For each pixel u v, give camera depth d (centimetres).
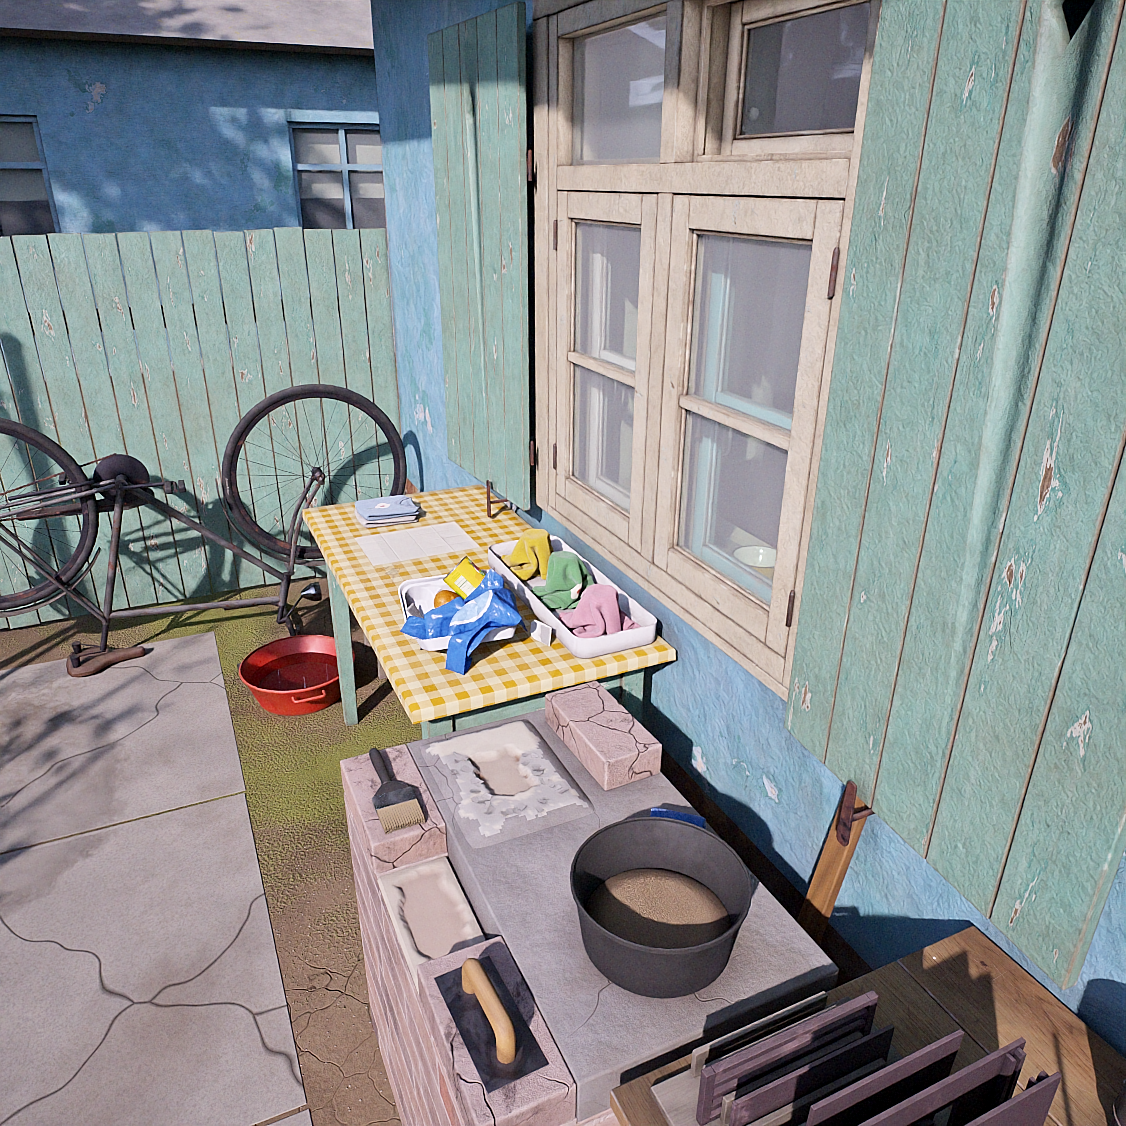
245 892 220.3
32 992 192.8
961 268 95.6
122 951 203.2
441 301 258.7
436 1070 115.7
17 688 308.0
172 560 360.7
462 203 232.2
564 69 189.0
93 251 307.9
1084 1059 102.0
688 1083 98.0
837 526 122.5
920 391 104.0
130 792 256.1
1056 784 93.5
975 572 100.0
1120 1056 102.3
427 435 343.5
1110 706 86.1
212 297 329.6
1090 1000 107.9
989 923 120.8
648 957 106.8
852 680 124.3
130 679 313.8
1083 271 82.2
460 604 180.3
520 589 204.8
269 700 288.5
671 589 181.5
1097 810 89.2
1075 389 84.7
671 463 172.8
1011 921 102.3
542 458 231.8
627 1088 98.7
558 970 115.5
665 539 180.2
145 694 304.8
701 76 149.6
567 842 137.9
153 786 258.7
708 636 170.4
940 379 100.8
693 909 120.9
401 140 308.9
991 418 94.7
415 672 176.1
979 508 98.1
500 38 196.8
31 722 288.8
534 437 242.5
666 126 154.7
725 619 164.6
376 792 146.7
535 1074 102.0
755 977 114.6
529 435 228.7
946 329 98.9
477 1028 107.4
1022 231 87.7
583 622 186.4
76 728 285.7
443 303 257.7
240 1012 188.5
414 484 375.1
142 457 340.7
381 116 326.6
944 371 100.1
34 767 266.7
